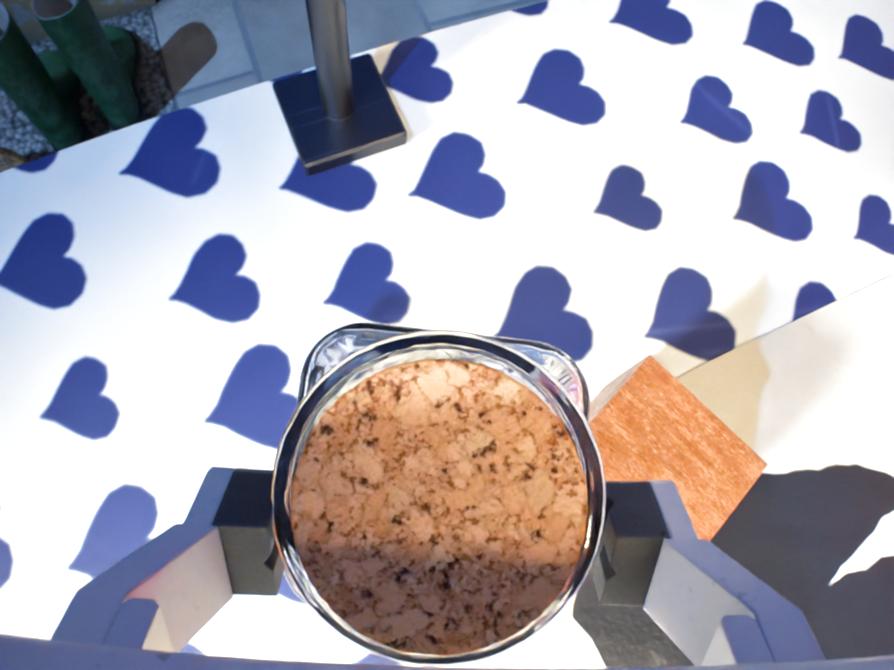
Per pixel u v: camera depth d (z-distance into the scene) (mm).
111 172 357
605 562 119
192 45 1444
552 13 412
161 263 344
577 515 107
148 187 356
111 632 87
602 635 308
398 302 349
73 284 337
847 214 388
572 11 414
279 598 302
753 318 363
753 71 413
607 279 362
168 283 342
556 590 106
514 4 1549
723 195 384
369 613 104
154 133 366
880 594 323
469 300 352
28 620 289
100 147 361
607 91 398
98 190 353
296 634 298
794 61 419
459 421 108
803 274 373
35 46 1415
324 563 105
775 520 330
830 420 348
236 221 355
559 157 382
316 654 296
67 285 337
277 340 338
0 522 300
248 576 115
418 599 105
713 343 356
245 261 348
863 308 369
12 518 301
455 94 389
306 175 366
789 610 95
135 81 1383
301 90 367
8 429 313
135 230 348
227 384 329
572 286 359
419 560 106
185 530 107
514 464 108
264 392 329
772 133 400
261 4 1491
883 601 322
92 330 331
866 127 409
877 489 339
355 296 348
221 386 329
